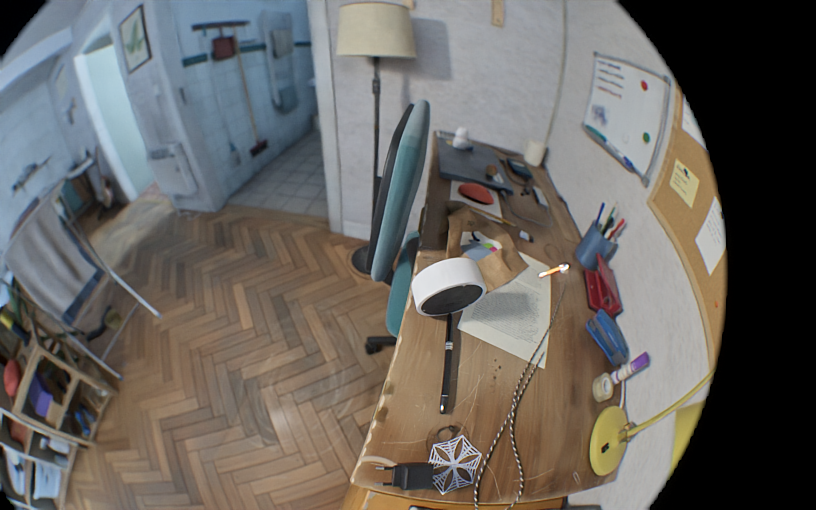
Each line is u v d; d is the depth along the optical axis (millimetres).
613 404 176
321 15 609
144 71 944
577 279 353
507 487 170
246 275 1407
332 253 1469
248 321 1208
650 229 176
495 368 281
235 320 1215
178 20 770
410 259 686
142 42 736
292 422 884
